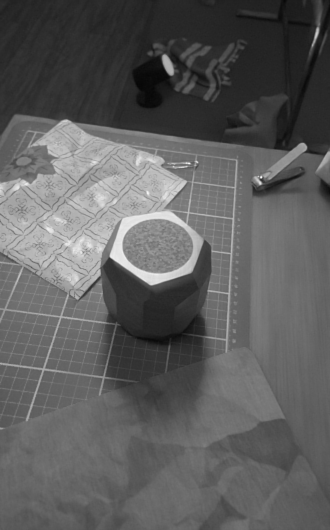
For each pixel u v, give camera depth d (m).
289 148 1.301
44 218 0.474
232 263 0.466
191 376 0.385
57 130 0.551
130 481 0.333
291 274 0.466
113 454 0.343
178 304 0.348
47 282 0.435
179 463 0.343
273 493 0.337
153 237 0.363
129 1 2.817
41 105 2.104
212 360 0.395
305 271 0.469
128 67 2.359
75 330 0.405
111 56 2.412
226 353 0.401
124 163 0.529
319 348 0.416
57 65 2.319
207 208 0.512
